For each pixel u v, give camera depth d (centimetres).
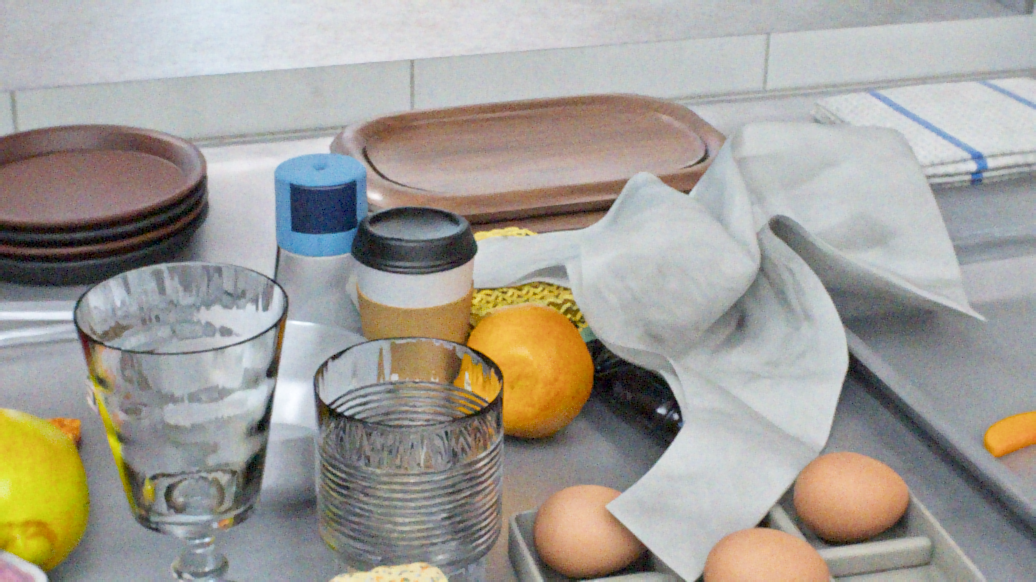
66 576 81.3
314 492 86.6
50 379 98.7
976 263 108.7
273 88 133.9
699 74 144.1
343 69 134.9
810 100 144.8
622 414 96.3
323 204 92.3
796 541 77.5
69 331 101.9
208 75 132.0
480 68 138.2
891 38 148.1
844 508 82.0
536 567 78.7
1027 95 140.5
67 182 115.8
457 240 90.7
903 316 107.0
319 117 136.0
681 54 142.9
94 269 108.8
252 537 84.6
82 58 135.1
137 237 109.1
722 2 152.4
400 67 136.2
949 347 103.5
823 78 147.7
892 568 82.3
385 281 90.5
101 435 93.2
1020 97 139.9
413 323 91.4
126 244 108.6
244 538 84.5
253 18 145.8
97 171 117.7
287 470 83.3
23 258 108.0
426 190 116.7
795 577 76.3
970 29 150.0
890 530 85.6
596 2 151.6
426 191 115.5
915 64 149.8
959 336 104.8
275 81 133.7
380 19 145.8
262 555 83.3
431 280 90.4
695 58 143.4
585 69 140.9
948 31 149.4
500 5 150.5
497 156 123.9
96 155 120.4
